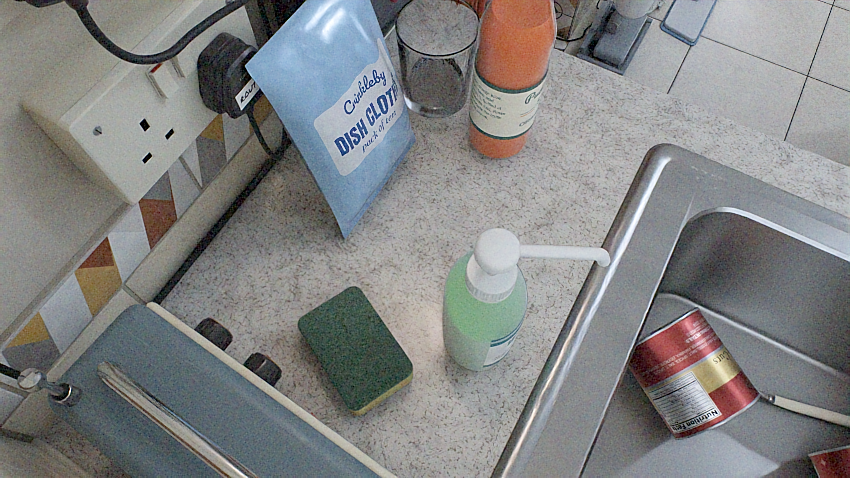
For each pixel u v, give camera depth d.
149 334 0.373
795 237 0.556
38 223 0.385
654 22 1.962
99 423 0.348
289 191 0.578
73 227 0.413
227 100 0.398
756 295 0.643
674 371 0.580
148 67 0.356
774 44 1.919
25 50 0.325
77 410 0.352
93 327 0.469
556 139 0.607
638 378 0.616
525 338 0.511
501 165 0.592
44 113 0.330
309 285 0.533
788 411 0.650
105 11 0.358
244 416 0.350
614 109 0.624
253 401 0.355
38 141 0.357
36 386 0.315
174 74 0.377
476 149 0.601
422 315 0.521
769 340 0.685
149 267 0.498
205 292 0.530
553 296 0.529
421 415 0.482
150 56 0.332
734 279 0.642
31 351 0.421
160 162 0.403
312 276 0.537
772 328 0.671
